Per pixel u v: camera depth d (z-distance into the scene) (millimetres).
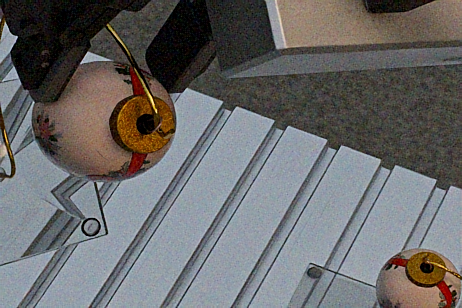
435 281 616
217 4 257
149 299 780
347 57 258
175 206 820
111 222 813
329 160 857
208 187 829
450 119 1892
